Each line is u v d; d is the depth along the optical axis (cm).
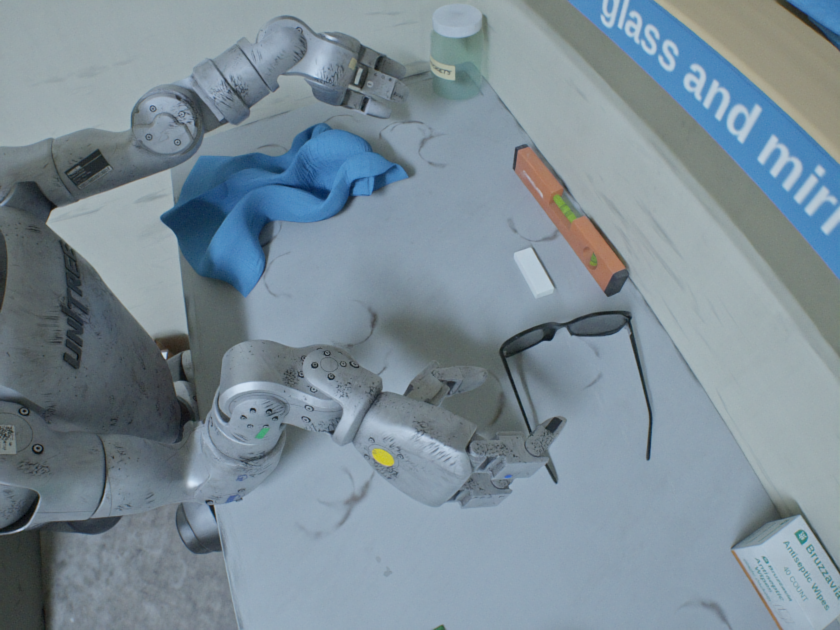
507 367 48.6
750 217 36.8
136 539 129.1
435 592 42.1
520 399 47.6
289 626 41.3
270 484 47.8
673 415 48.4
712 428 47.4
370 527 45.3
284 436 41.3
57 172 42.5
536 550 43.2
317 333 56.0
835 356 32.5
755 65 7.4
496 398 50.8
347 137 61.1
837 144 6.4
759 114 7.3
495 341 54.0
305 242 62.7
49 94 61.6
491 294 57.0
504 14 63.7
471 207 63.8
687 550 42.0
